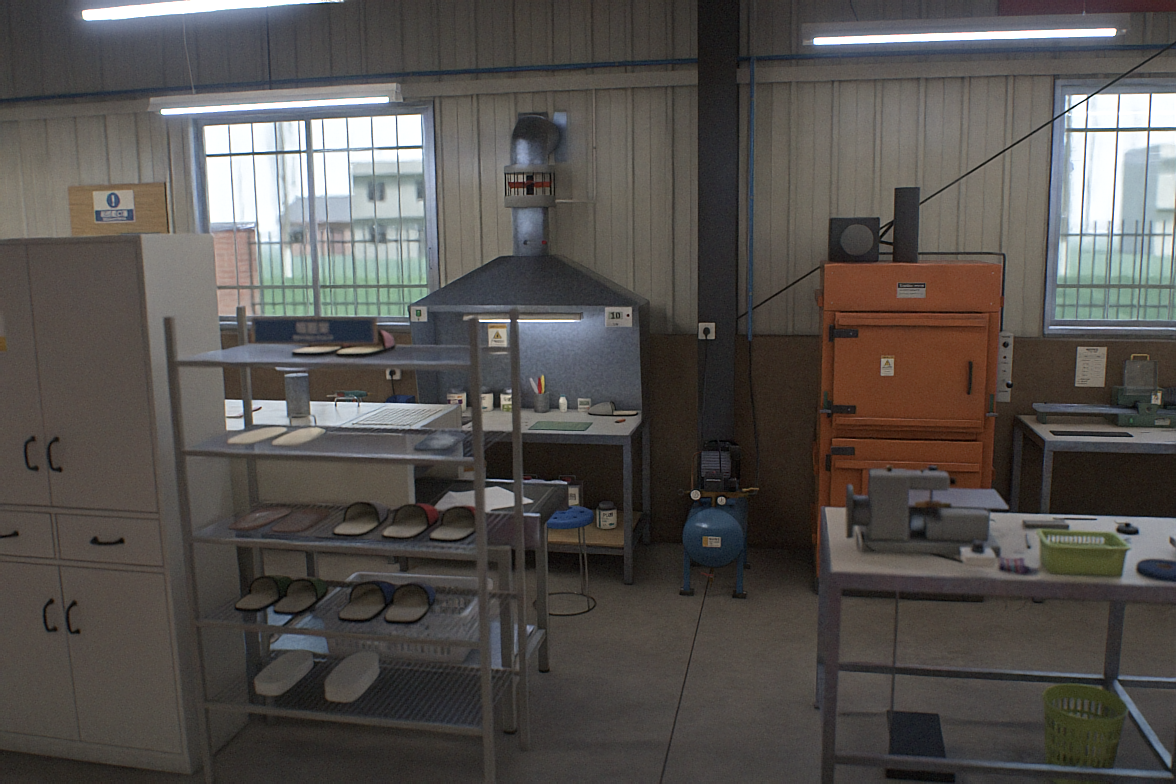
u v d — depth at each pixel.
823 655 3.679
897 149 5.289
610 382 5.629
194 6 3.152
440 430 3.299
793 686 3.905
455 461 2.873
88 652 3.279
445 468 4.004
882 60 5.222
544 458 5.813
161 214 6.182
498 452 5.863
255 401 4.146
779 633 4.427
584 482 5.789
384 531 3.093
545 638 4.039
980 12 5.097
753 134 5.115
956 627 4.448
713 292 5.293
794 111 5.348
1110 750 3.349
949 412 4.598
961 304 4.539
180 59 6.007
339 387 5.996
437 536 3.036
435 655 3.689
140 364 3.060
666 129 5.503
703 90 5.123
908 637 4.351
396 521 3.191
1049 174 5.149
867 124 5.299
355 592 3.279
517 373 3.227
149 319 3.038
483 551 2.901
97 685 3.294
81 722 3.333
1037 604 4.695
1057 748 3.130
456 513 3.238
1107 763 3.079
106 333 3.067
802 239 5.463
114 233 6.269
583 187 5.653
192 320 3.264
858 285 4.616
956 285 4.530
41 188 6.340
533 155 5.270
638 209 5.612
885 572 2.918
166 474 3.138
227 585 3.499
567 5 5.505
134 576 3.191
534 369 5.704
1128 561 2.962
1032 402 5.229
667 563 5.392
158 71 6.048
